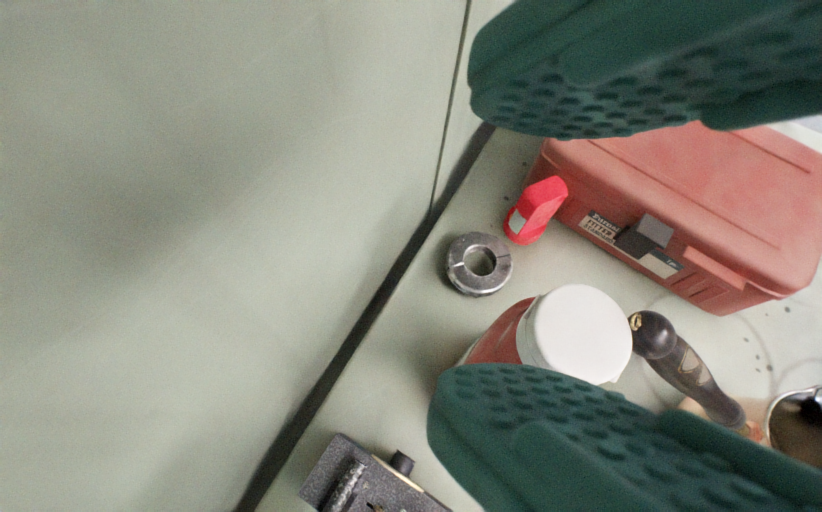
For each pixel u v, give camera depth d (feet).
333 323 0.996
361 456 0.925
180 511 0.697
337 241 0.734
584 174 1.134
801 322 1.281
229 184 0.387
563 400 0.189
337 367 1.318
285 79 0.384
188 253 0.383
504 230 1.326
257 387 0.734
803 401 0.956
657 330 0.520
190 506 0.729
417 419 1.093
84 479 0.415
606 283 1.287
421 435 1.078
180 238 0.363
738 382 1.192
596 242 1.321
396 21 0.523
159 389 0.453
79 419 0.364
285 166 0.459
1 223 0.231
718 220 1.075
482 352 0.719
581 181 1.158
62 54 0.216
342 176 0.613
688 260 1.087
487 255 1.290
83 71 0.228
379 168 0.742
